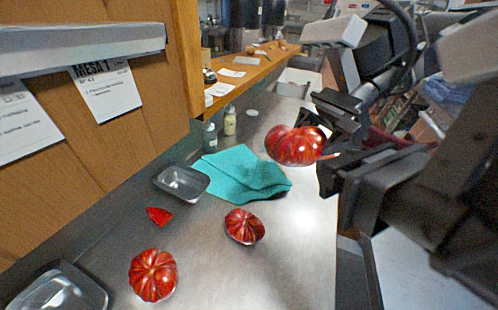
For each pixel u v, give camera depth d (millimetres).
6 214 207
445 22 221
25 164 207
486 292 97
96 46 214
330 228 521
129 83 285
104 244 433
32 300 319
